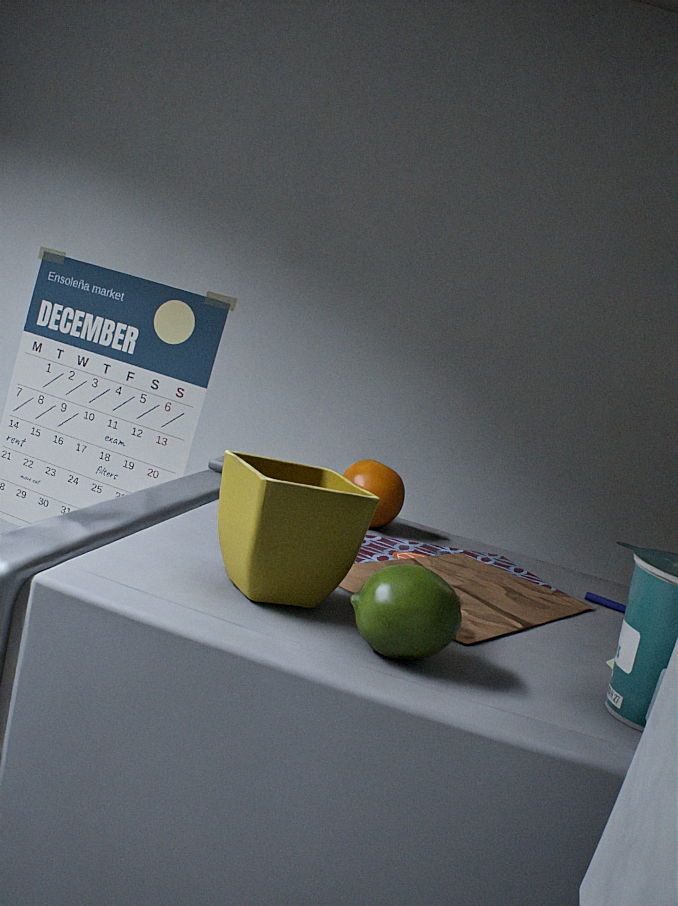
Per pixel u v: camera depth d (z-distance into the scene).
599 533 1.243
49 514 1.404
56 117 1.349
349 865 0.569
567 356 1.232
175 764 0.586
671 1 1.122
